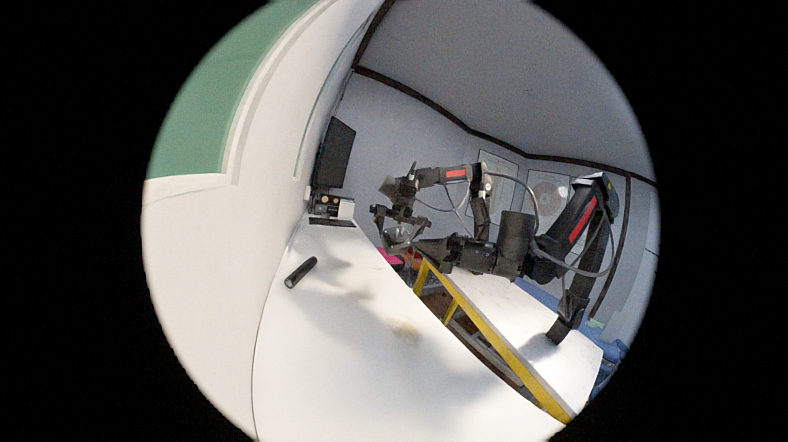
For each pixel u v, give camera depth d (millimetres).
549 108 733
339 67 478
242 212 138
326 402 94
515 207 2012
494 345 262
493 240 2141
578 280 185
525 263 215
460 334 1096
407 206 402
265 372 92
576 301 168
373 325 268
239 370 56
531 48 287
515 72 593
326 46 179
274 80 99
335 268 440
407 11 324
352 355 187
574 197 180
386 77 1151
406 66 953
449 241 244
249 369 77
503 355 225
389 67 995
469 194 2071
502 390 125
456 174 467
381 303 344
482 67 712
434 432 71
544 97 654
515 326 278
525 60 423
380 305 336
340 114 1145
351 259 528
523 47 321
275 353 130
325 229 763
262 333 149
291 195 467
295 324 203
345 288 362
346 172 1356
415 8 290
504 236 209
